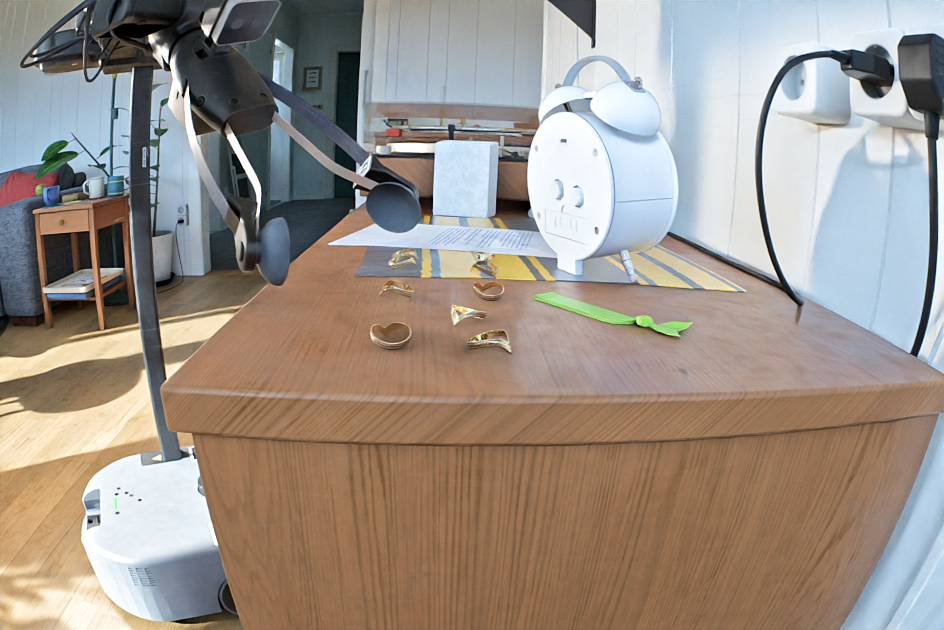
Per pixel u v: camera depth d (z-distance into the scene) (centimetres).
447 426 21.5
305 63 680.0
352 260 44.3
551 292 35.7
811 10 37.1
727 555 25.4
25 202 189.4
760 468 23.8
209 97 34.4
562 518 23.7
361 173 39.0
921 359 28.8
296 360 23.8
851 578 27.7
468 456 22.4
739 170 54.9
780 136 46.2
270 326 28.0
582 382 22.8
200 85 34.4
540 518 23.6
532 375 23.4
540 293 36.4
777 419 22.5
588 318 31.5
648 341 28.1
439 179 72.6
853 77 28.1
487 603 25.1
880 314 33.5
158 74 266.0
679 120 69.6
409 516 23.2
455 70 280.3
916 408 23.3
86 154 275.4
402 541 23.6
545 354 25.8
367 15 270.9
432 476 22.6
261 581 24.1
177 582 70.4
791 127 44.1
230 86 35.1
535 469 22.8
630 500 23.6
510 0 269.1
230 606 76.3
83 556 82.8
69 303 242.5
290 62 654.7
